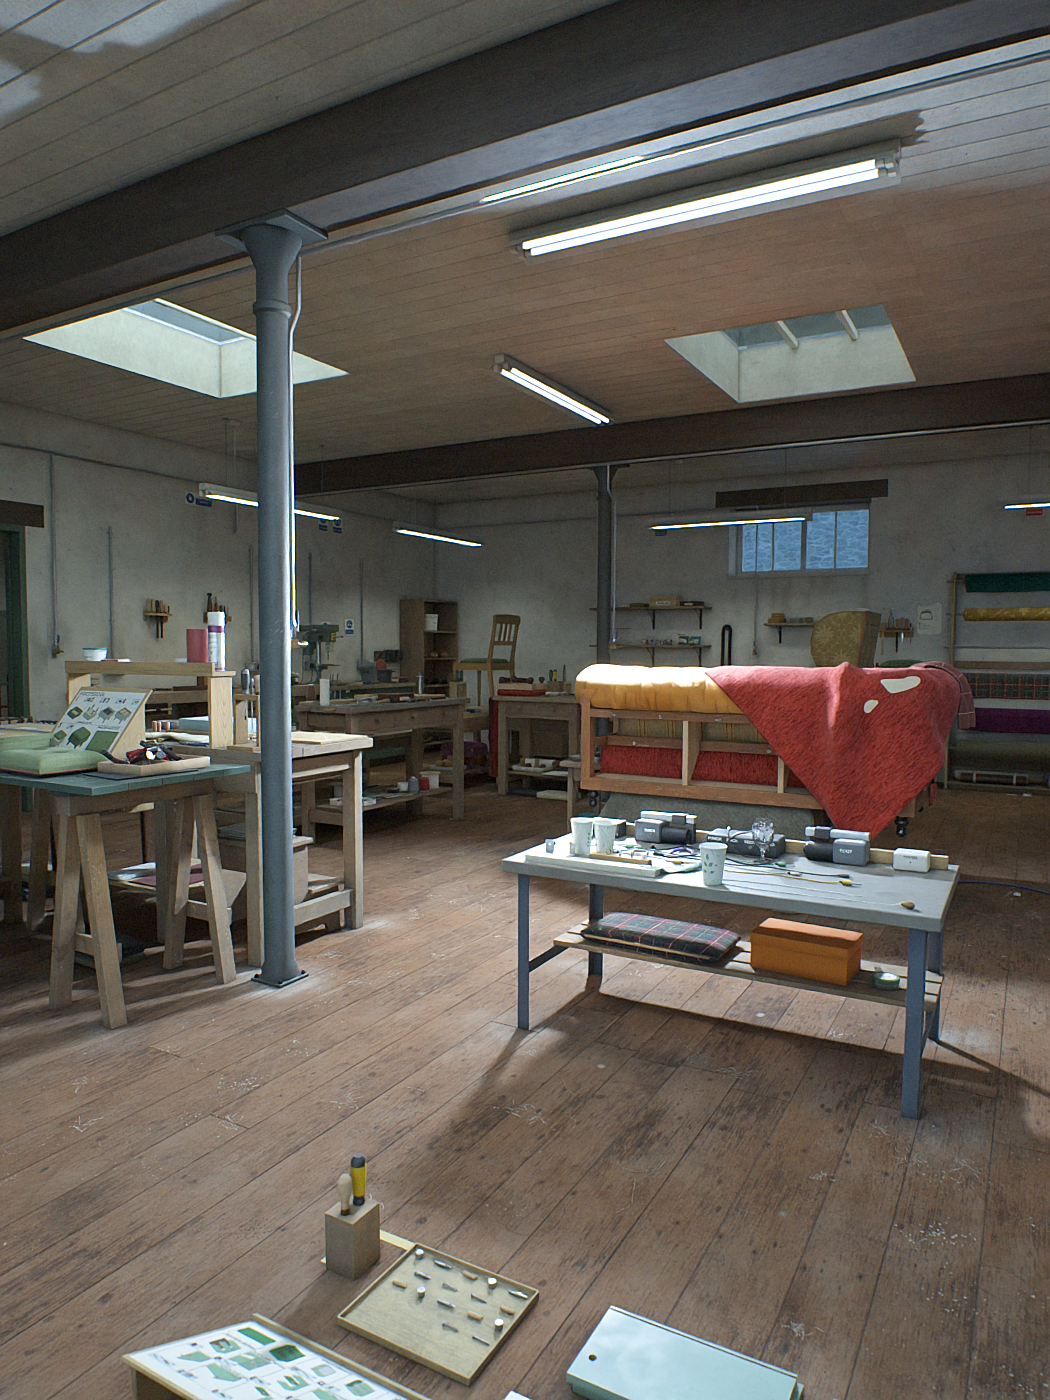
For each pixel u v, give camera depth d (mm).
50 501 6755
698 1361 1505
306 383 6014
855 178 3174
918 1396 1465
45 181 3356
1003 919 4138
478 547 10809
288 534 3262
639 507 9787
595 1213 1966
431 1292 1707
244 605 8474
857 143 3094
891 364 5942
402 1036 2873
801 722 3998
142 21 2481
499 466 7599
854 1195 2029
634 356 5431
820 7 2156
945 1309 1665
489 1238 1879
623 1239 1879
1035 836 6002
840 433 6257
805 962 2798
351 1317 1639
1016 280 4229
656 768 4649
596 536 10053
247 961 3548
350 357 5469
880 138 3059
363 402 6483
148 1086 2521
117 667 3780
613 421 7000
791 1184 2074
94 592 7107
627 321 4849
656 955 3006
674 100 2406
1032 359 5382
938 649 8415
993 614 7956
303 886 3776
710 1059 2719
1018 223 3657
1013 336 4992
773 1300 1695
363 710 5475
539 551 10411
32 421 6604
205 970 3443
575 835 2978
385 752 9463
